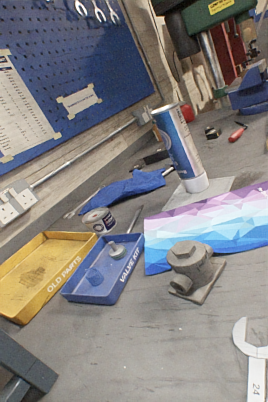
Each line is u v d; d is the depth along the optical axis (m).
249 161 0.685
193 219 0.537
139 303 0.390
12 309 0.493
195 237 0.480
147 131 1.393
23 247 0.668
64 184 0.896
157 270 0.438
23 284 0.559
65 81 0.923
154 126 1.225
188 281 0.349
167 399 0.262
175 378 0.277
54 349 0.374
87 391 0.301
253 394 0.234
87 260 0.517
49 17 0.899
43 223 0.799
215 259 0.399
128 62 1.275
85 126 0.978
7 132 0.723
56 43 0.910
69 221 0.791
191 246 0.352
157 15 1.423
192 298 0.350
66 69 0.934
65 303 0.456
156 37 1.616
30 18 0.862
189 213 0.564
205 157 0.836
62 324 0.412
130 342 0.337
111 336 0.356
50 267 0.580
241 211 0.498
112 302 0.403
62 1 0.959
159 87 1.519
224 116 1.224
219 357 0.279
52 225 0.815
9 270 0.634
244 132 0.909
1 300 0.535
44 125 0.827
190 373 0.276
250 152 0.734
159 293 0.393
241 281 0.356
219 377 0.262
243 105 1.087
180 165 0.598
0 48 0.737
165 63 1.678
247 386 0.242
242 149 0.777
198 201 0.595
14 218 0.686
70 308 0.439
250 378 0.246
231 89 1.080
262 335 0.282
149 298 0.392
